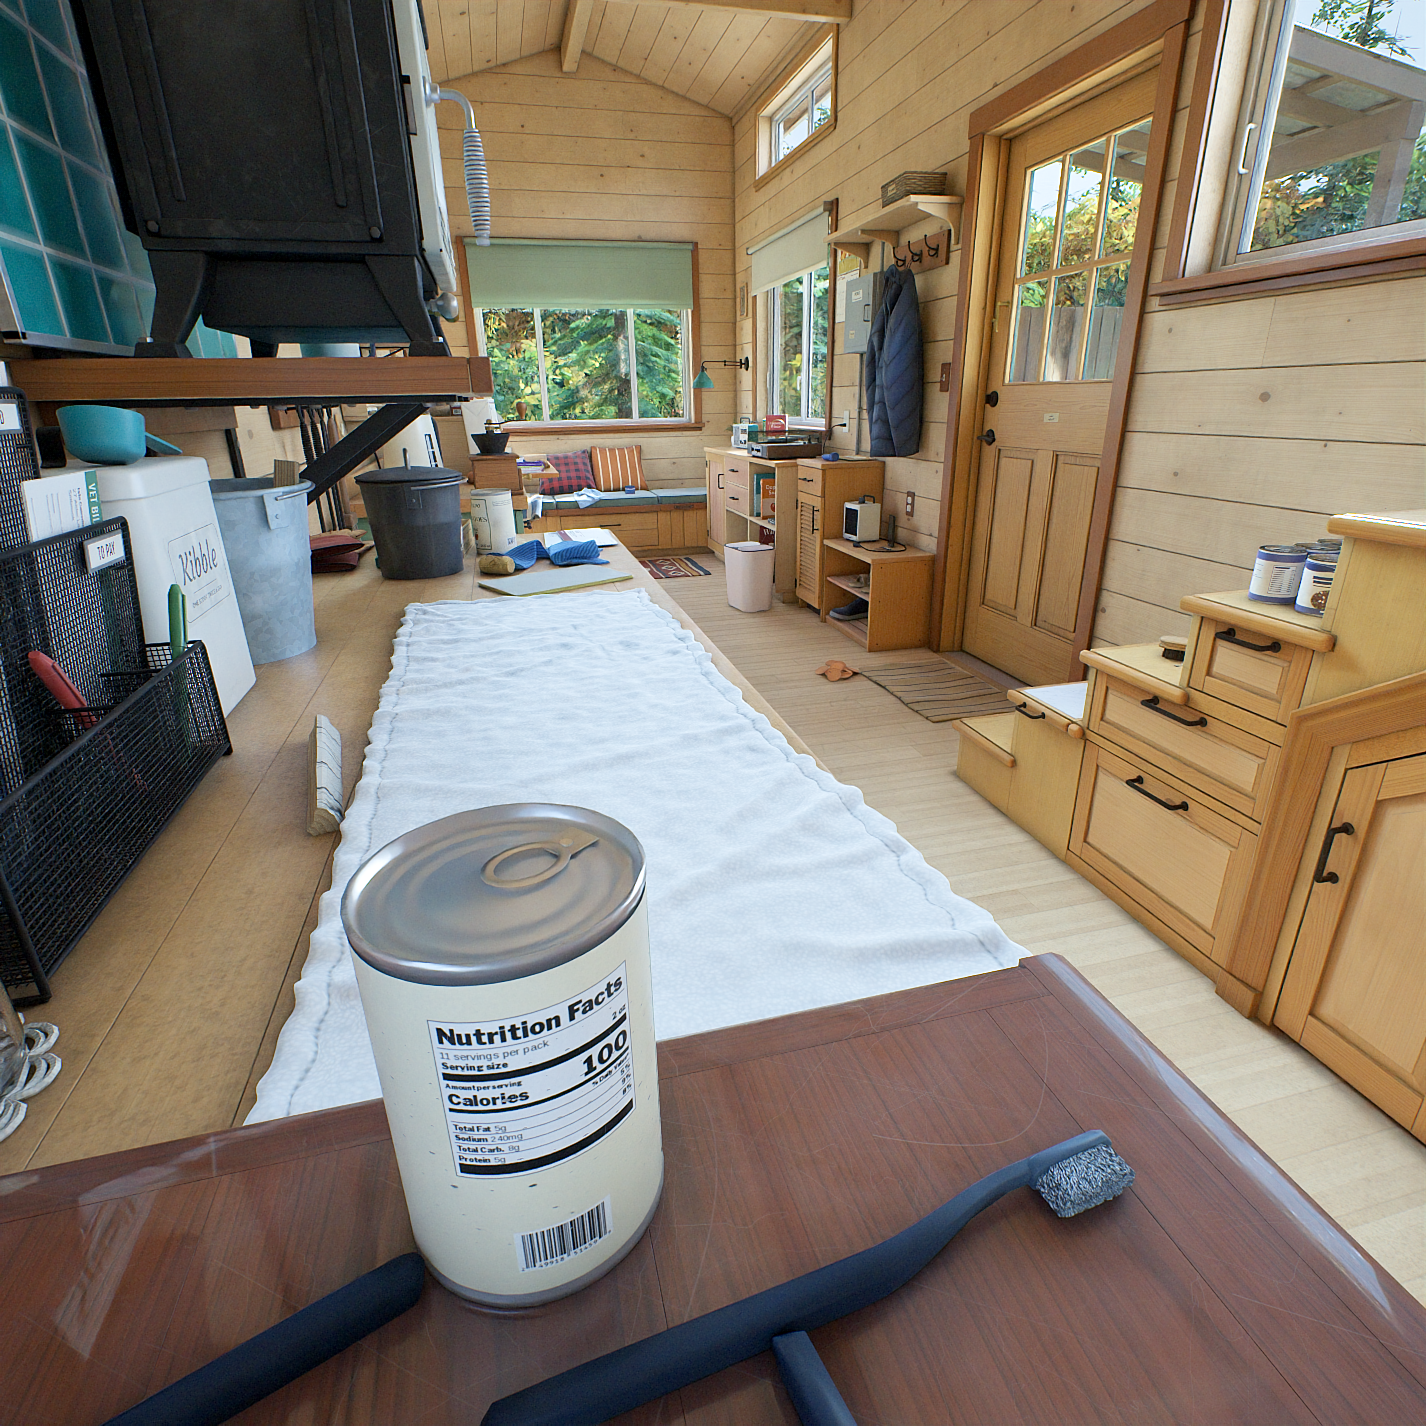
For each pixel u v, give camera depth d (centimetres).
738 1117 26.5
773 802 54.2
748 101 540.1
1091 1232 22.7
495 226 563.1
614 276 589.9
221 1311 21.1
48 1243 22.9
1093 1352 19.8
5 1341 20.5
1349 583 129.0
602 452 626.1
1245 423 210.0
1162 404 235.4
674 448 647.0
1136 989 163.0
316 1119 26.7
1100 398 273.6
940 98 327.1
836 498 408.6
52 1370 19.9
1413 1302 20.9
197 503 70.8
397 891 20.4
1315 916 141.2
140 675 60.1
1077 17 251.0
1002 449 332.2
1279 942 148.6
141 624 59.7
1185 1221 22.9
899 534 402.1
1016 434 319.9
